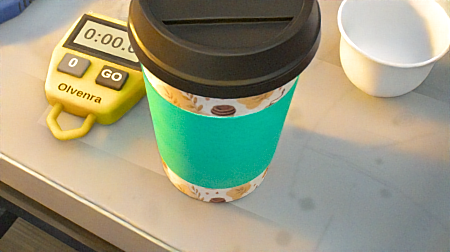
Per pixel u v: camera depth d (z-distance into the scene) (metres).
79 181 0.425
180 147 0.373
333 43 0.489
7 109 0.459
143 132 0.446
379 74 0.423
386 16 0.460
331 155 0.432
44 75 0.476
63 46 0.469
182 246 0.397
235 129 0.347
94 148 0.439
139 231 0.406
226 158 0.370
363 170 0.425
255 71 0.313
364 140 0.439
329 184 0.420
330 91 0.463
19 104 0.462
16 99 0.464
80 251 0.855
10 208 0.886
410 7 0.450
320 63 0.478
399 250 0.393
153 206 0.413
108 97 0.442
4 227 1.202
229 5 0.329
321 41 0.490
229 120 0.340
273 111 0.348
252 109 0.338
